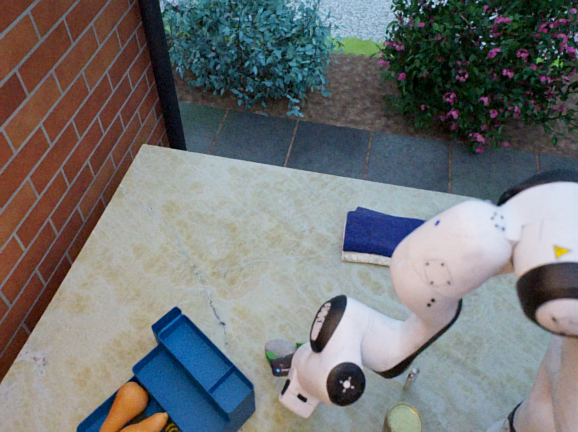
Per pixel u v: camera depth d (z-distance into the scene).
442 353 1.256
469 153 3.025
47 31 1.313
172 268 1.409
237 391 1.111
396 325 0.938
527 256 0.637
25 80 1.259
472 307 1.336
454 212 0.687
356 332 0.895
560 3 2.649
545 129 2.774
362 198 1.573
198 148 3.055
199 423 1.105
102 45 1.565
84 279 1.389
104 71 1.595
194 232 1.489
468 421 1.159
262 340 1.274
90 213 1.643
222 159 1.682
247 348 1.260
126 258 1.431
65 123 1.438
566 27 2.625
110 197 1.754
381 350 0.912
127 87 1.753
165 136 2.139
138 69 1.813
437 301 0.733
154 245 1.459
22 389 1.206
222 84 3.189
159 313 1.322
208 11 3.077
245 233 1.486
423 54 2.803
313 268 1.409
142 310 1.328
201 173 1.641
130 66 1.753
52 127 1.385
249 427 1.145
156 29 1.743
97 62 1.550
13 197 1.280
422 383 1.209
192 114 3.255
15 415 1.171
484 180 2.888
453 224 0.676
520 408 1.001
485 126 2.918
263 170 1.650
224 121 3.214
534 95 2.953
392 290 1.366
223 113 3.264
